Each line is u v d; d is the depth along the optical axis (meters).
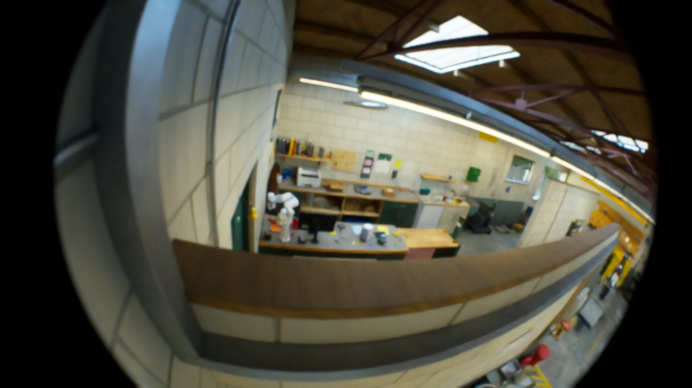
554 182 3.074
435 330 0.533
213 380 0.467
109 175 0.151
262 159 2.343
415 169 5.318
